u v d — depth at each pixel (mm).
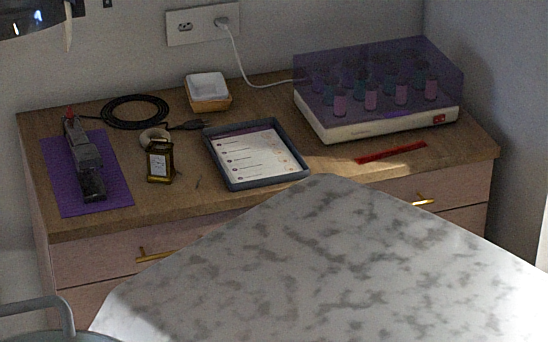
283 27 2608
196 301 1815
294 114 2483
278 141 2369
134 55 2520
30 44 2422
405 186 2358
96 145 2370
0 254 2691
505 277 1863
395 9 2683
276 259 1911
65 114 2490
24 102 2493
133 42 2501
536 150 2295
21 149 2508
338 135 2346
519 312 1785
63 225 2123
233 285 1851
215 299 1820
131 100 2538
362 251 1929
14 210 2637
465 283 1850
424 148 2355
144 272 1882
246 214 2027
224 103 2475
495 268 1885
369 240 1956
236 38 2583
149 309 1800
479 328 1753
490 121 2473
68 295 2221
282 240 1958
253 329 1755
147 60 2537
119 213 2156
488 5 2383
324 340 1732
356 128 2352
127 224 2150
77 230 2120
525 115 2313
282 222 2005
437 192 2397
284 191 2091
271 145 2355
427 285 1847
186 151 2351
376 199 2066
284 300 1816
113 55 2502
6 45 2404
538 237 2353
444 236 1965
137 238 2201
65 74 2489
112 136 2406
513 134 2379
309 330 1752
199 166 2300
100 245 2181
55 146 2368
